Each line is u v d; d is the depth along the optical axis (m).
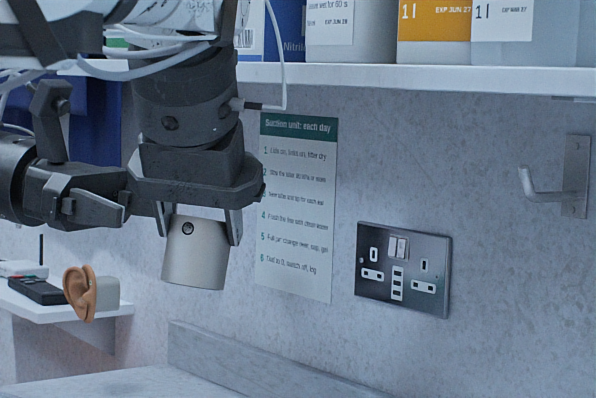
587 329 1.053
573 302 1.065
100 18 0.687
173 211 1.149
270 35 1.145
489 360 1.151
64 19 0.650
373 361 1.292
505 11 0.884
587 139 1.040
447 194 1.189
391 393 1.270
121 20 0.716
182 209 1.600
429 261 1.203
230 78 0.947
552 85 0.819
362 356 1.306
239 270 1.495
